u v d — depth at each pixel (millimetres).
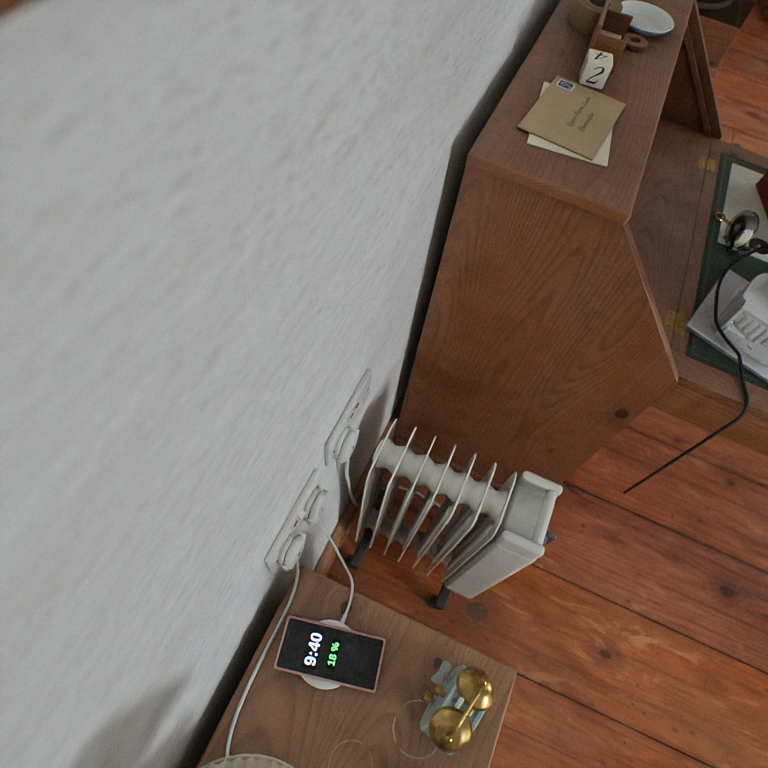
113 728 421
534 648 1387
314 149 329
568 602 1451
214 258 274
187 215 237
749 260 1062
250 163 267
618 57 798
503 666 791
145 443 286
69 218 176
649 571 1515
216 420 364
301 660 751
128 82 175
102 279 203
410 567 1454
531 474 945
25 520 219
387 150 466
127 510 298
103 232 193
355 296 576
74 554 265
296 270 386
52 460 220
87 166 174
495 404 1177
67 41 148
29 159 153
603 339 881
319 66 290
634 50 865
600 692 1352
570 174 694
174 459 328
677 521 1597
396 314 869
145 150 196
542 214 736
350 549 1460
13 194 153
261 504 569
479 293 916
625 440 1710
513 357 1018
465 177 739
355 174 416
